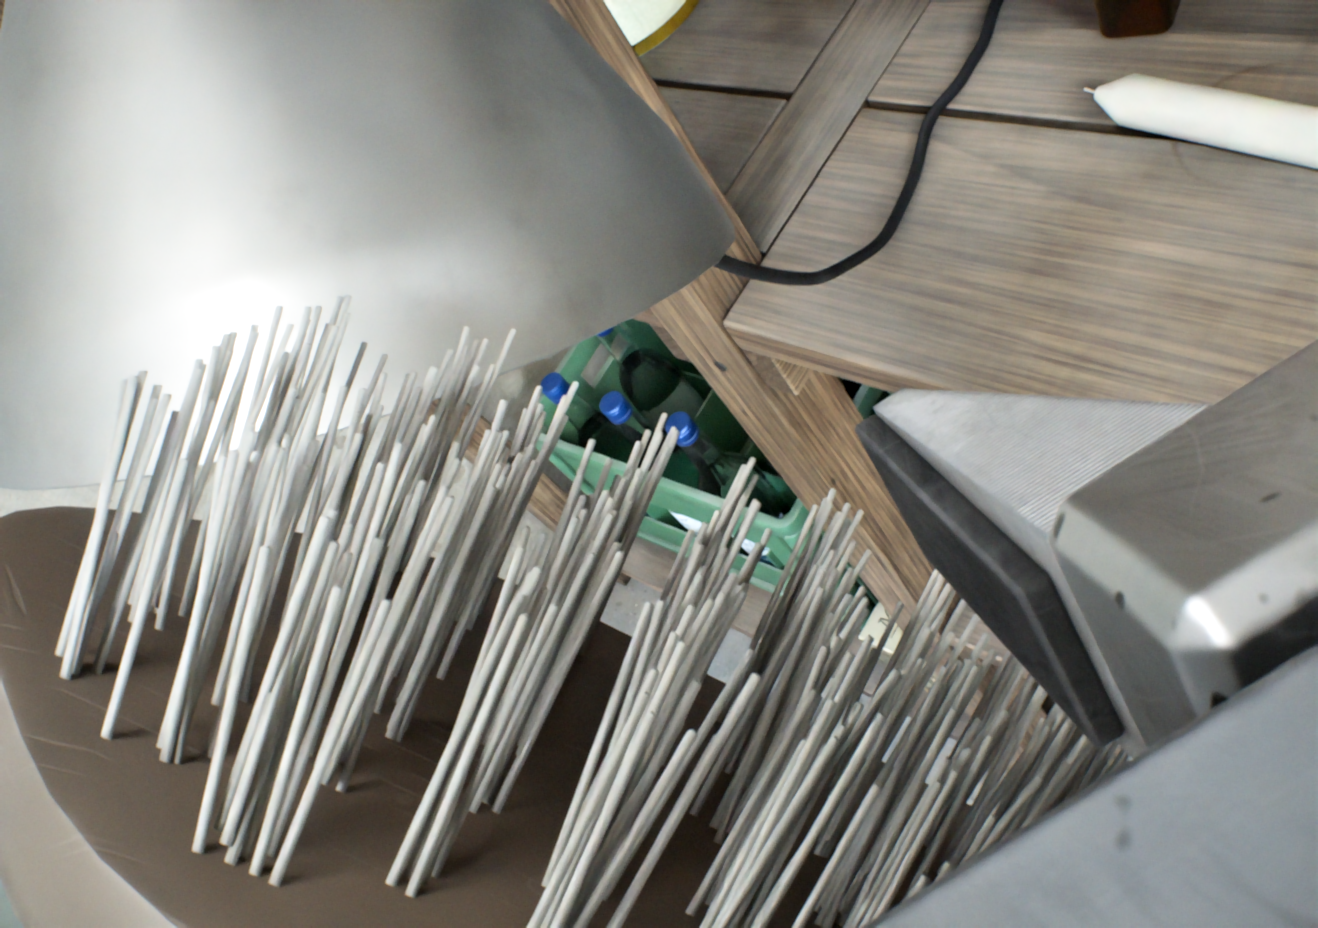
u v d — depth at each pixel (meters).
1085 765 0.099
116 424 0.071
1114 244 0.445
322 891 0.068
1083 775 0.100
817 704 0.075
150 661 0.081
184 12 0.136
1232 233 0.423
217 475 0.064
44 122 0.140
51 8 0.142
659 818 0.089
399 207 0.134
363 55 0.139
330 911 0.066
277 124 0.134
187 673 0.069
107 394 0.134
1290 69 0.448
